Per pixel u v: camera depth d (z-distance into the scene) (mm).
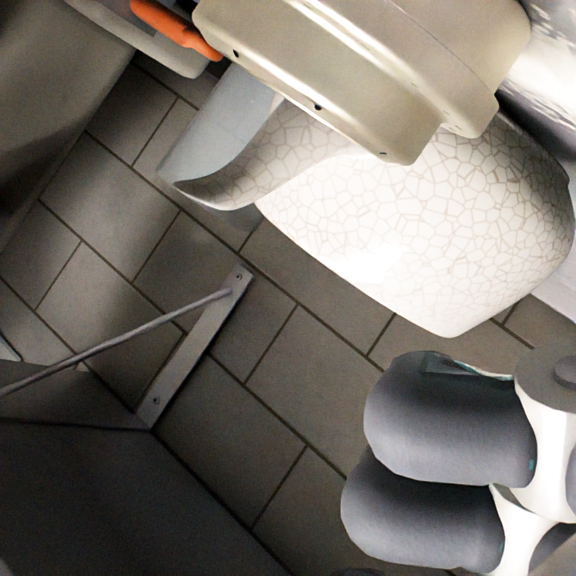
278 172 255
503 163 287
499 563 68
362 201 282
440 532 66
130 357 925
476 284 302
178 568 690
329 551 789
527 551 67
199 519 784
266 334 870
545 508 61
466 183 280
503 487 67
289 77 157
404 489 67
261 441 842
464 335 793
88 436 799
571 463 57
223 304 889
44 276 998
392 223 283
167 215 955
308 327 855
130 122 1009
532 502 61
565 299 748
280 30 156
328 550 789
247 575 745
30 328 986
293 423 834
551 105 251
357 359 826
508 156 289
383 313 829
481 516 67
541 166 304
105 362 935
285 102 264
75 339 958
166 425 887
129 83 1025
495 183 284
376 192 280
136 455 822
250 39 157
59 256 997
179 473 842
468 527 67
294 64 156
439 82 160
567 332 759
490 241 291
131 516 718
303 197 291
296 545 802
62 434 773
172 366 893
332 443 814
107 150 1011
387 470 68
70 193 1016
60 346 963
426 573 751
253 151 255
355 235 287
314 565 790
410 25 153
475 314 319
